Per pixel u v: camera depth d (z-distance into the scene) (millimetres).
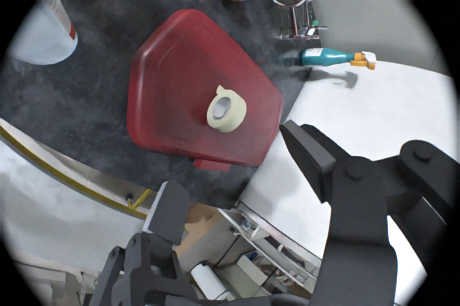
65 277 584
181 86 158
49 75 78
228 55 187
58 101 94
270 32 254
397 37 211
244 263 2982
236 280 2430
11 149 118
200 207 1528
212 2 158
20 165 137
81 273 734
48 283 430
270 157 396
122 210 346
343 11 281
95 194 299
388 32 224
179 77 153
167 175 218
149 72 128
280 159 375
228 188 340
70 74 94
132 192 964
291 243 264
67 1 57
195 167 250
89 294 636
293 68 359
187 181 249
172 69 144
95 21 88
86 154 131
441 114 130
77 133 118
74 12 68
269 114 303
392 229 152
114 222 326
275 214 314
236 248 2811
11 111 57
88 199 264
